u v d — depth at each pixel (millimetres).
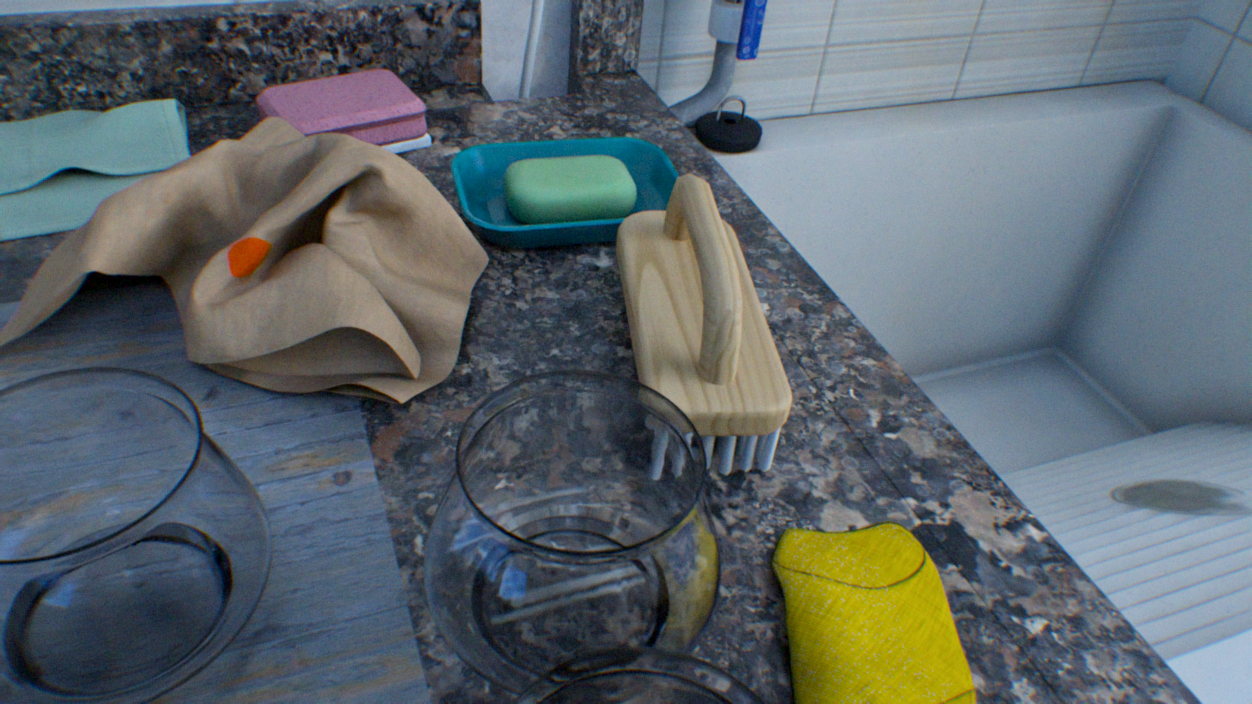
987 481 405
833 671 310
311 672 312
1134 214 955
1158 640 457
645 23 709
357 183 440
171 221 427
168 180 411
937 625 341
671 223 451
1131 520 647
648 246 451
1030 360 1060
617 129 636
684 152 617
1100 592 364
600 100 668
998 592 360
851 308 911
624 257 444
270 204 453
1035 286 995
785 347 466
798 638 326
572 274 501
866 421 429
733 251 453
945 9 800
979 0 807
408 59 643
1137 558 569
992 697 325
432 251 461
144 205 405
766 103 794
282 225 419
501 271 498
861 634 324
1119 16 876
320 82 588
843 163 794
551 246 515
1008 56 858
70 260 427
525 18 677
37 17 558
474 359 441
